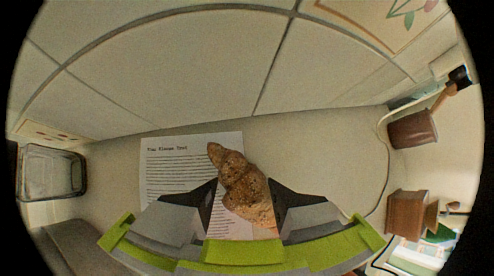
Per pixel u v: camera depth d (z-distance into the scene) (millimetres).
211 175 149
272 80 97
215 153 130
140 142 148
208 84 86
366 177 173
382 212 151
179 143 156
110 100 66
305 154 173
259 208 104
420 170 158
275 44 59
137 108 89
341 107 216
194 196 77
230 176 115
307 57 72
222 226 129
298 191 154
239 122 176
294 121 188
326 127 194
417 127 128
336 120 203
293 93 126
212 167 152
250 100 126
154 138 152
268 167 161
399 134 183
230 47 58
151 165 140
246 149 165
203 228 68
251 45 59
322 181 163
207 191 87
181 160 149
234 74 81
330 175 167
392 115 282
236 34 50
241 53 63
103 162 125
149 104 90
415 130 134
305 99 147
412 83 108
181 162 148
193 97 99
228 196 108
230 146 163
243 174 116
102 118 80
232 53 62
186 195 77
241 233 128
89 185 105
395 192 162
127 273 65
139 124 121
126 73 50
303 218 54
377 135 208
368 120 222
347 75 96
